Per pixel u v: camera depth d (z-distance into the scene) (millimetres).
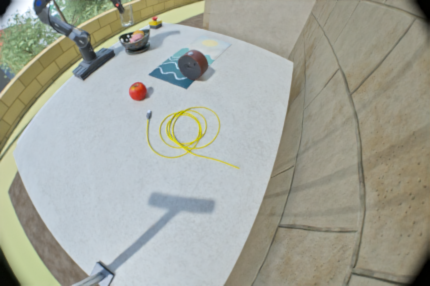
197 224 330
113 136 412
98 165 362
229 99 532
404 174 94
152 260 270
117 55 625
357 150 216
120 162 377
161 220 323
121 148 397
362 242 115
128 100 484
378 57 185
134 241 286
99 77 535
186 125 459
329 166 294
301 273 186
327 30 569
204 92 535
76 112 435
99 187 333
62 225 252
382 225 98
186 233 316
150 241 293
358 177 188
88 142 389
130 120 446
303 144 493
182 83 544
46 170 312
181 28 818
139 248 280
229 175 400
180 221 329
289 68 712
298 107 715
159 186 363
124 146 402
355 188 185
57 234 233
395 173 111
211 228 329
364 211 143
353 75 290
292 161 525
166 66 590
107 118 439
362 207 150
